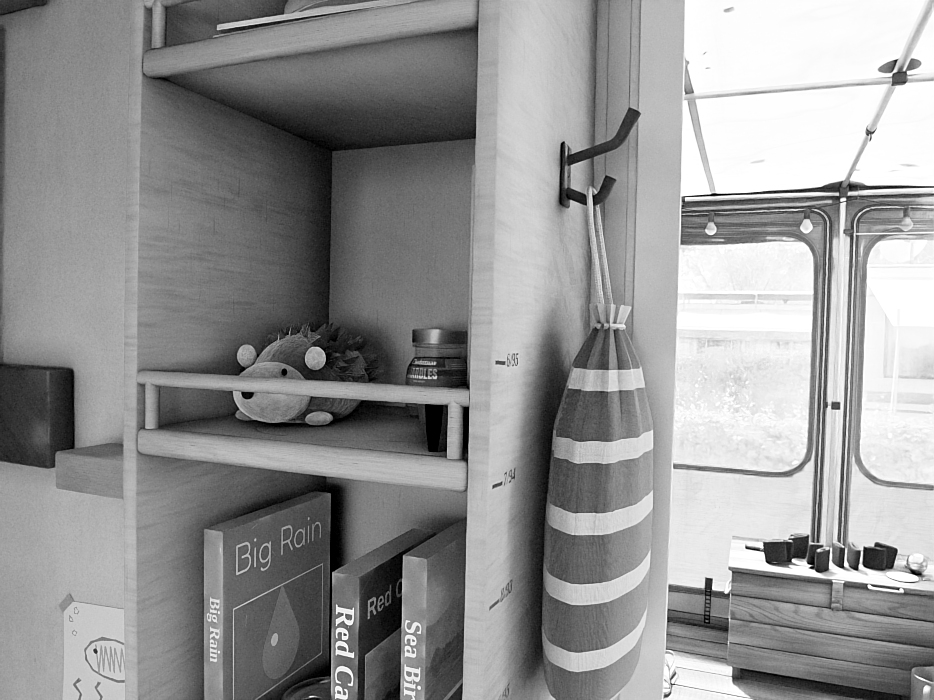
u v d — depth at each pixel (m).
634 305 0.685
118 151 0.940
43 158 0.995
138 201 0.557
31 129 1.004
